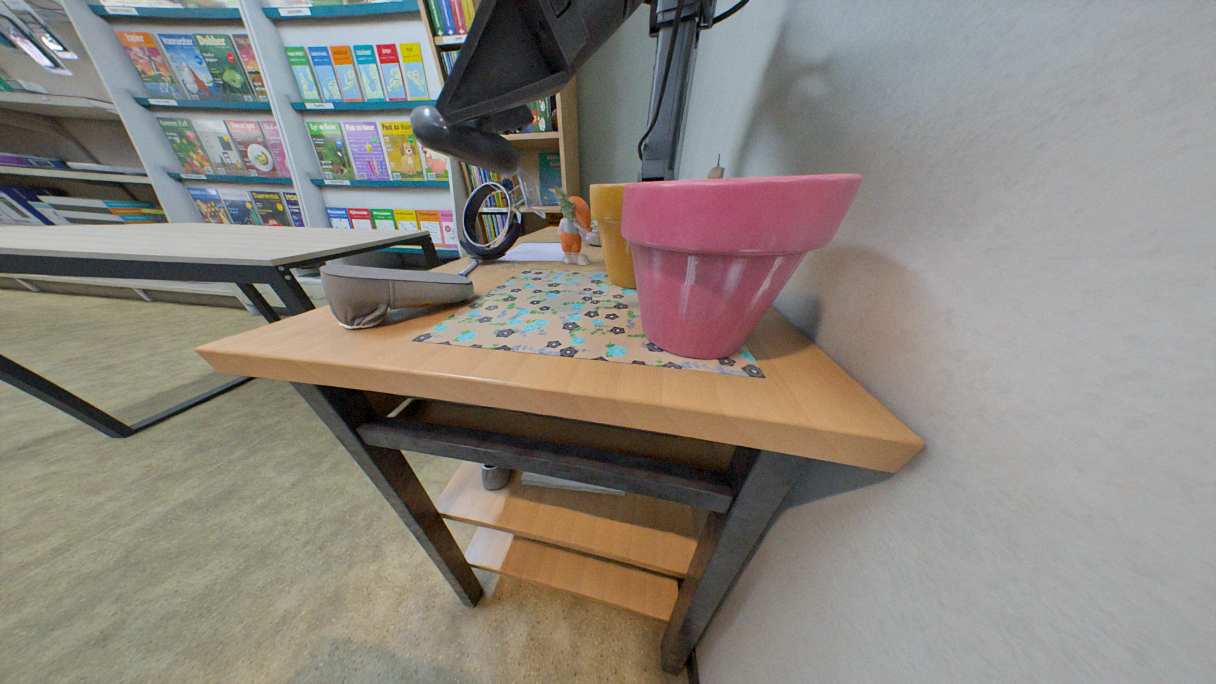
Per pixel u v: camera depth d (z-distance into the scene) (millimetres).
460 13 1124
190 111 1661
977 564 128
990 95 140
